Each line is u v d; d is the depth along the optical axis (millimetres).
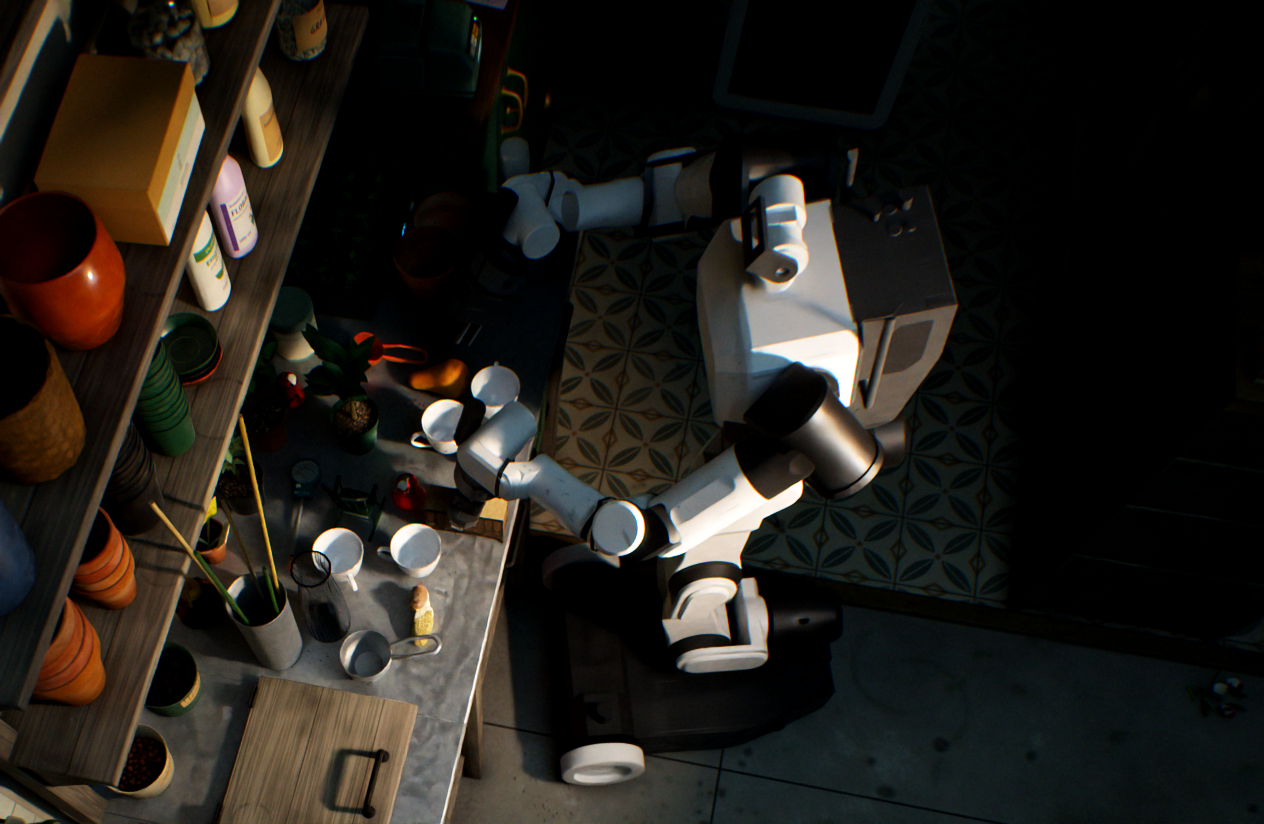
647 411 2968
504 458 1618
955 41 3281
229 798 1791
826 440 1337
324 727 1817
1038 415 2772
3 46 1153
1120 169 2688
